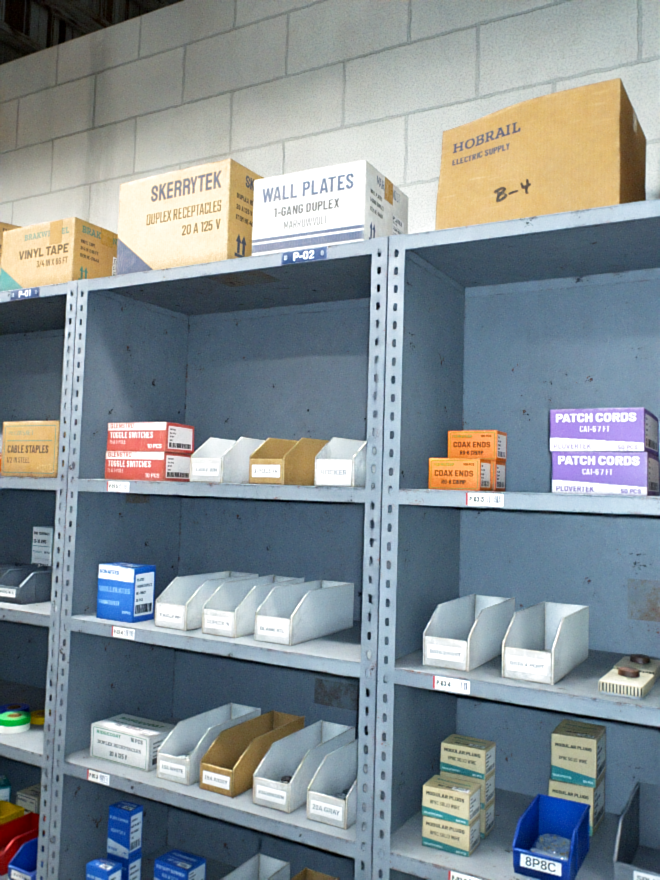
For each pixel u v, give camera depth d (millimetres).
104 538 2186
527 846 1572
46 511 2758
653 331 1822
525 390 1959
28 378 2852
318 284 2067
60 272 2214
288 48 2407
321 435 2236
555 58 1997
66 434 2093
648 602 1787
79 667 2105
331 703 2161
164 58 2657
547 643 1784
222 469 1910
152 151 2654
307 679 2203
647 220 1511
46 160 2911
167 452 2005
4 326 2777
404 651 1713
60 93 2899
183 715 2405
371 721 1605
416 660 1663
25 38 5236
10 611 2156
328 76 2329
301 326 2295
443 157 1697
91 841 2139
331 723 2032
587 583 1854
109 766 1988
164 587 2398
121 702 2239
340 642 1830
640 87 1890
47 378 2803
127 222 2113
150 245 2063
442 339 1916
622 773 1788
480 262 1823
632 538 1813
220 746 1925
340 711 2146
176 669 2430
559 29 1997
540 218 1511
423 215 2146
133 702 2281
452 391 1973
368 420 1657
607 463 1457
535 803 1629
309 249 1761
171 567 2426
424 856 1553
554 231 1507
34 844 2211
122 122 2732
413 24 2203
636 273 1847
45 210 2894
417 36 2194
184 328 2485
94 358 2157
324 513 2214
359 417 2181
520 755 1902
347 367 2211
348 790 1787
